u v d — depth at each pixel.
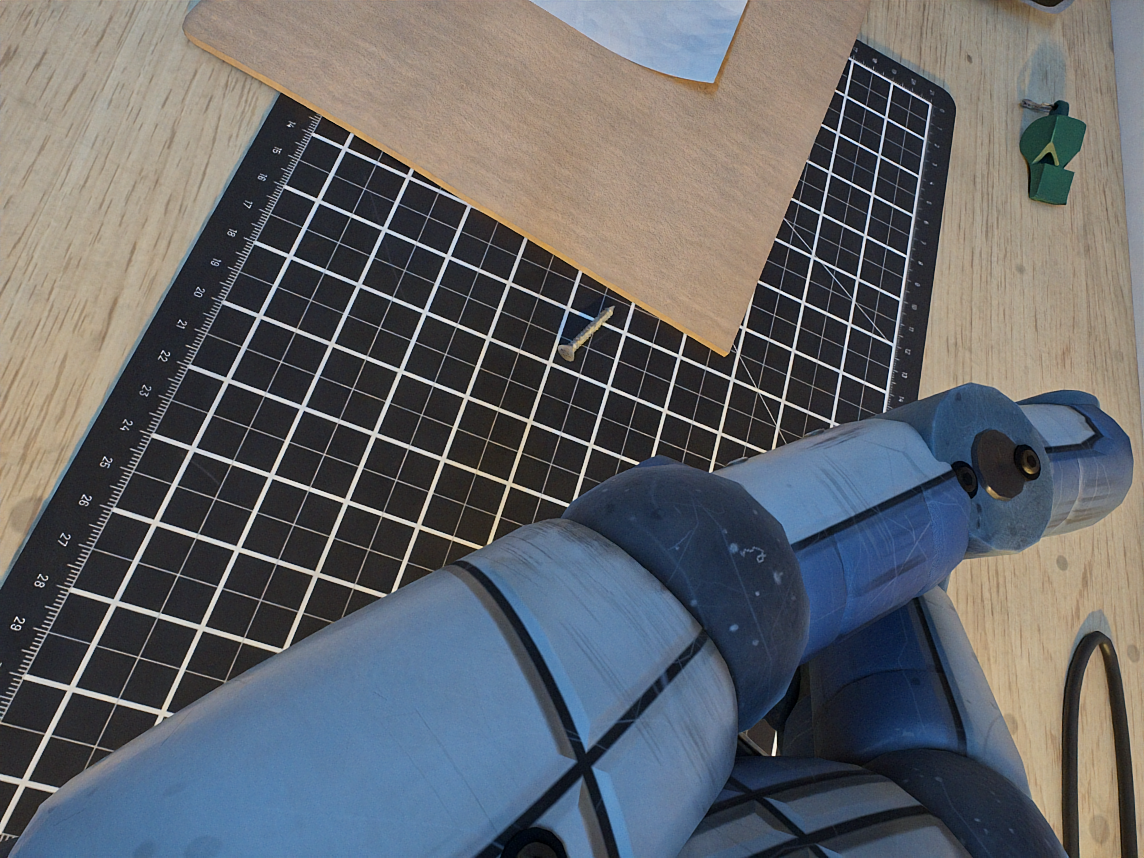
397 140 0.278
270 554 0.232
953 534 0.064
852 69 0.377
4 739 0.199
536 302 0.285
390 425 0.255
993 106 0.412
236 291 0.250
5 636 0.205
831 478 0.061
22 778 0.199
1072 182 0.417
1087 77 0.448
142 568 0.220
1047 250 0.395
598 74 0.318
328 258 0.263
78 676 0.208
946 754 0.056
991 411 0.070
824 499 0.059
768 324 0.318
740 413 0.302
